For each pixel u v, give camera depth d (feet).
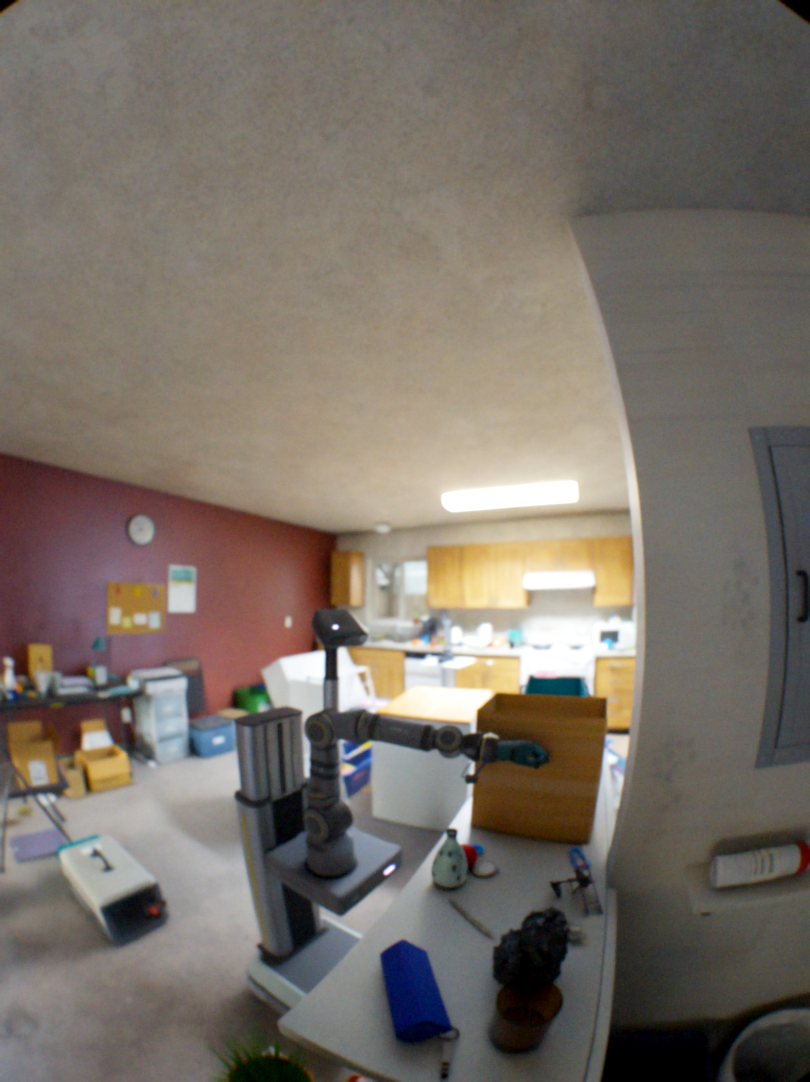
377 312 3.667
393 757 7.078
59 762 5.602
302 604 16.405
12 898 2.077
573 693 4.008
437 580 15.211
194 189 1.847
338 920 3.871
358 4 0.607
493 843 2.348
